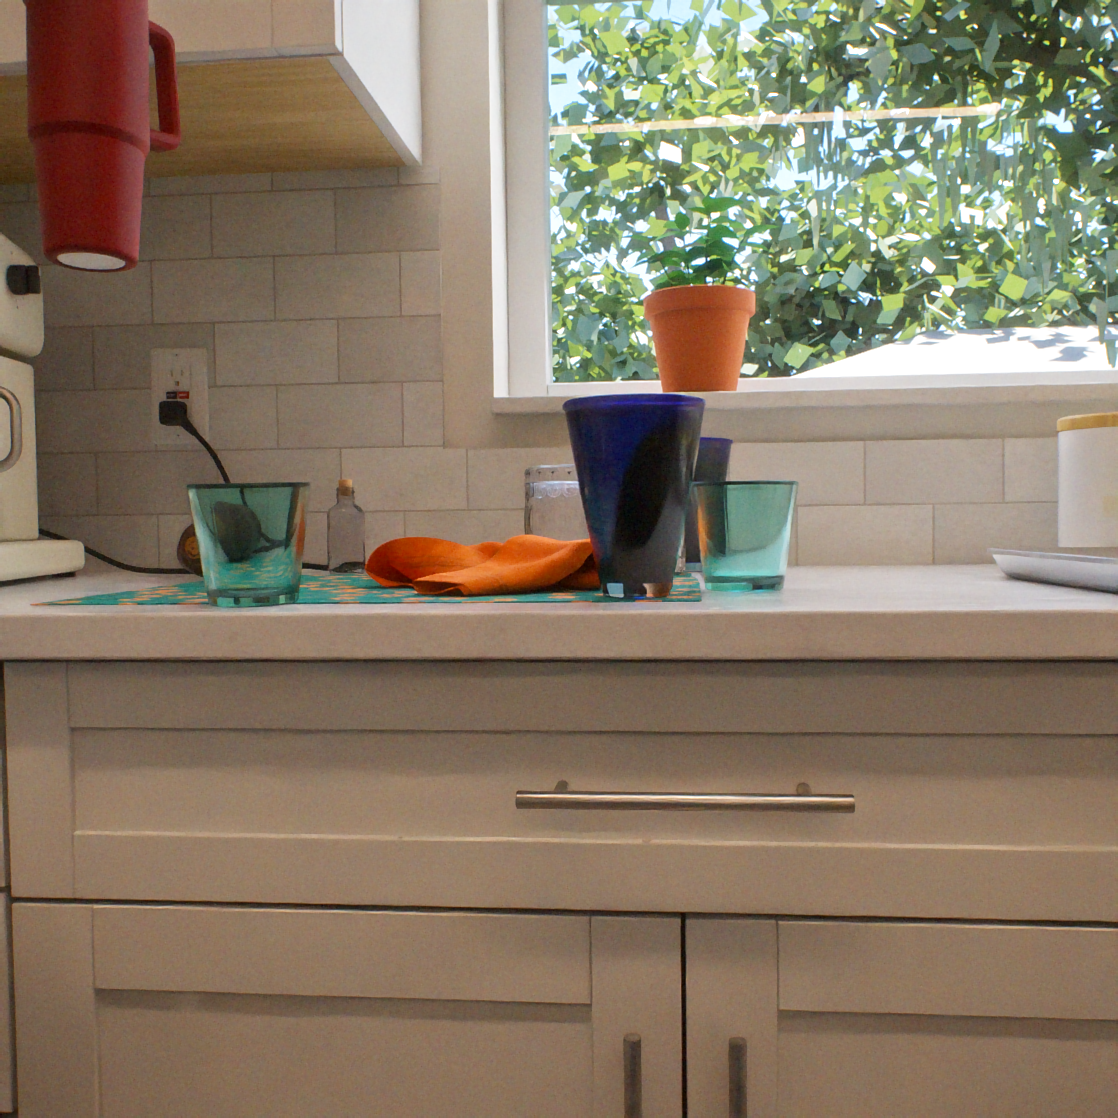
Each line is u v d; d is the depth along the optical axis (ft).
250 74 3.343
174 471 4.363
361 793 2.357
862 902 2.242
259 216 4.288
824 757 2.257
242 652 2.265
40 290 3.747
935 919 2.260
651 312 4.121
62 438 4.403
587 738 2.304
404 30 3.965
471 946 2.326
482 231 4.234
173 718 2.372
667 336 4.096
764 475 4.136
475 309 4.248
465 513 4.254
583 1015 2.328
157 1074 2.429
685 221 4.237
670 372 4.122
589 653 2.194
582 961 2.304
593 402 2.372
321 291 4.275
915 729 2.218
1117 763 2.200
